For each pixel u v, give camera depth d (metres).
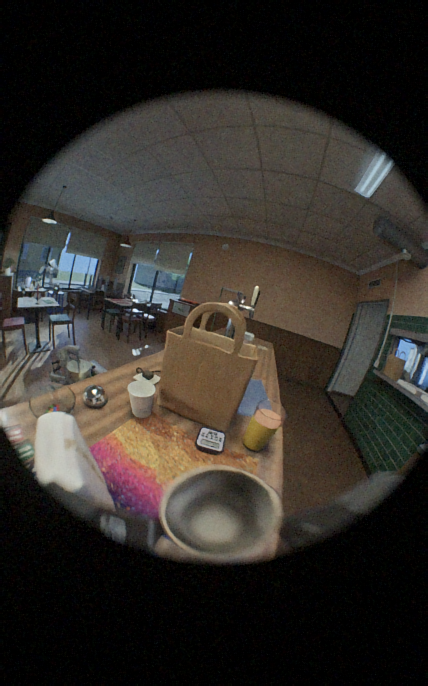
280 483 0.240
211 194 1.771
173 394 0.428
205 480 0.095
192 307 3.045
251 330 3.288
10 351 0.818
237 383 0.383
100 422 0.285
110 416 0.321
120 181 1.396
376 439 0.881
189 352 0.397
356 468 0.815
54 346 1.531
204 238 3.381
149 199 2.042
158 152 0.907
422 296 0.735
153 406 0.433
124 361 2.141
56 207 1.638
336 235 1.717
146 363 0.678
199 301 3.575
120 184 1.477
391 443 0.631
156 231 3.740
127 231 3.990
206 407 0.412
